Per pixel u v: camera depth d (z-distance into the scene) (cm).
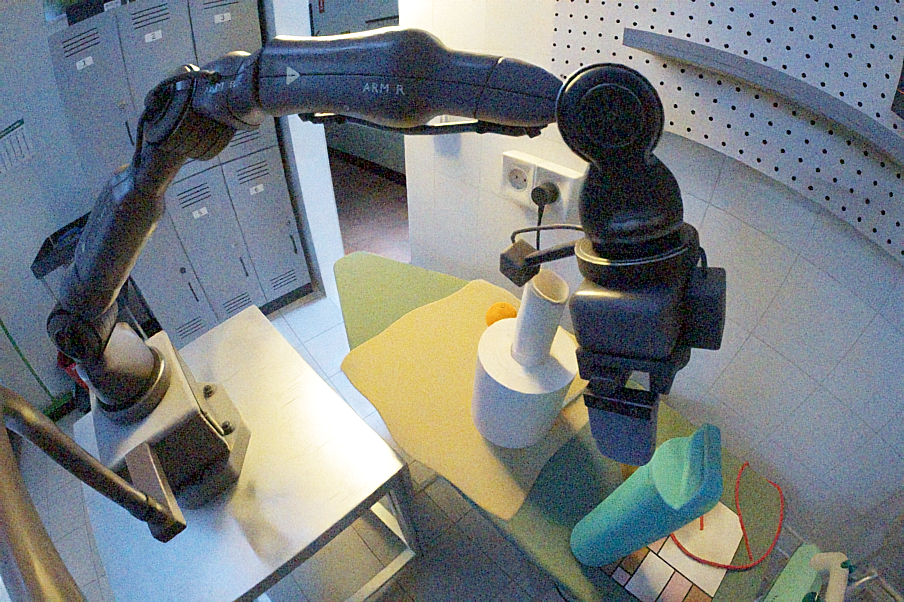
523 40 48.0
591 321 16.6
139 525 39.7
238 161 139.9
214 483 44.6
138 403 35.3
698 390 54.1
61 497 101.6
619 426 17.8
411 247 108.7
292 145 146.7
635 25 32.4
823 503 35.6
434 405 55.2
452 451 49.4
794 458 40.3
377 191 327.6
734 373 46.9
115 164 99.8
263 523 43.8
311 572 102.7
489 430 48.8
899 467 21.6
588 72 12.0
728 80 27.8
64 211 114.5
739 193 35.7
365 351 63.4
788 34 18.4
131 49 78.1
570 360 43.3
